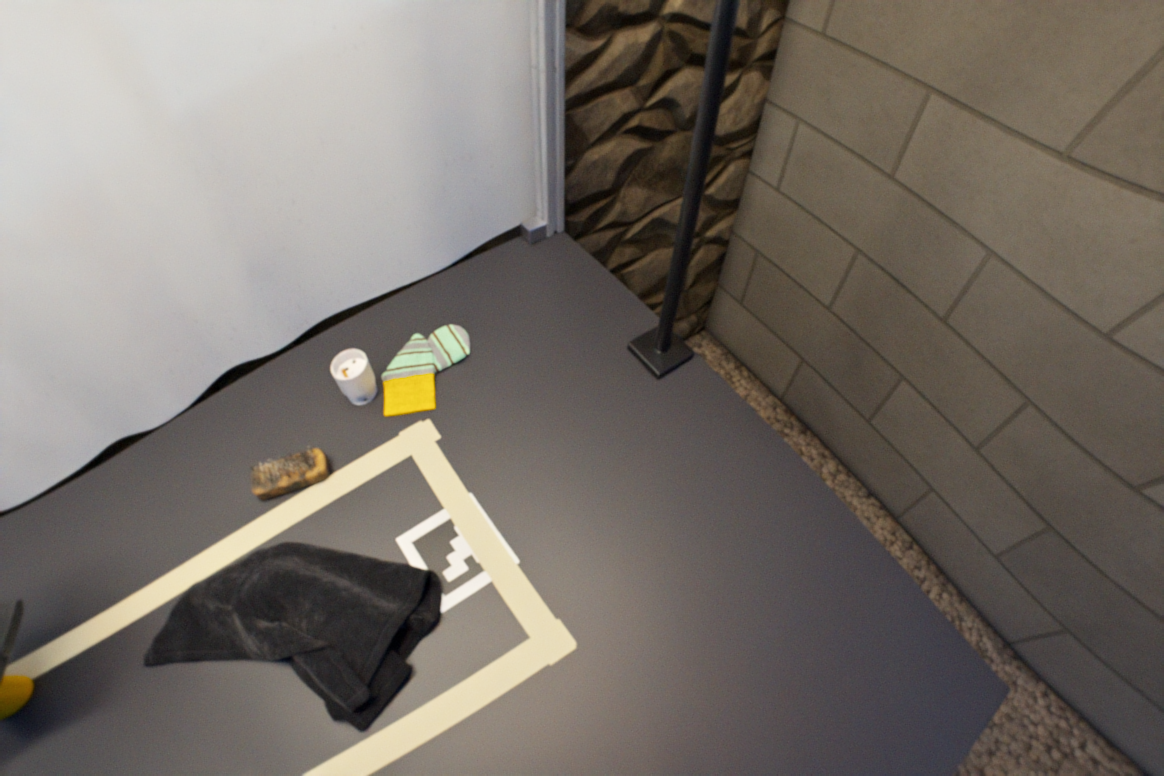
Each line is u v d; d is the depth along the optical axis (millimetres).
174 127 403
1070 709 1085
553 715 450
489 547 537
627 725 445
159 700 428
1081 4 576
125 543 516
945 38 704
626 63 809
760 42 934
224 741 414
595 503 566
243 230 529
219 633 464
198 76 391
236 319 603
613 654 482
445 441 603
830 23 845
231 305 584
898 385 1184
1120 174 617
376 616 460
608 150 942
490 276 746
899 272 1034
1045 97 641
